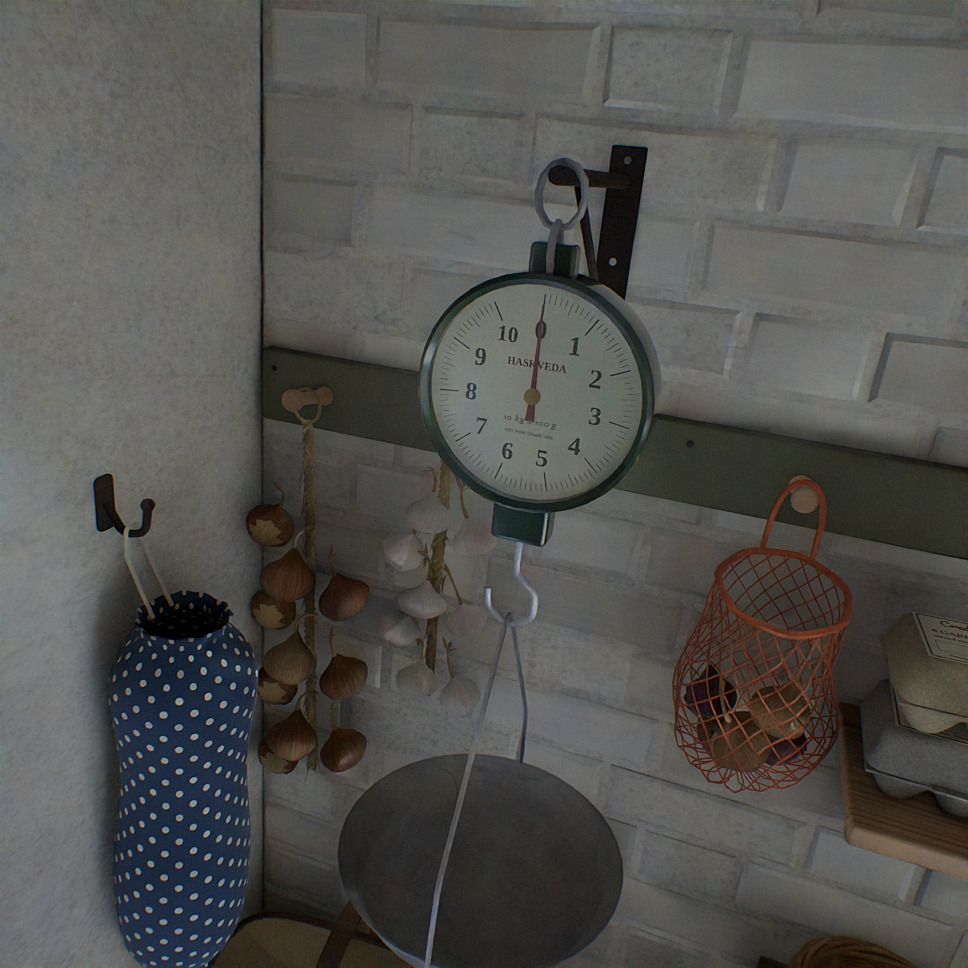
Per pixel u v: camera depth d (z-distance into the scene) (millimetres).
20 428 640
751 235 732
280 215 874
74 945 830
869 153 684
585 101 744
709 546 834
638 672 906
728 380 782
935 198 680
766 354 760
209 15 746
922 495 735
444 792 850
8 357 617
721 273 750
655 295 779
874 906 901
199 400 845
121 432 746
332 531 979
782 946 957
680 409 803
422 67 779
